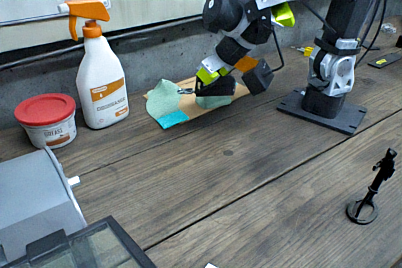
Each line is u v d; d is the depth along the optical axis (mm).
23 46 635
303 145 676
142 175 598
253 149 663
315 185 582
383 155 651
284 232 500
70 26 589
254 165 624
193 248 475
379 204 547
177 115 749
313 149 665
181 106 789
